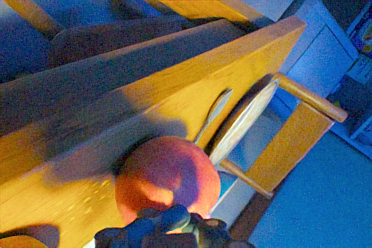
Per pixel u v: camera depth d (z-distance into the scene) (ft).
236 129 1.895
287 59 3.011
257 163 2.850
